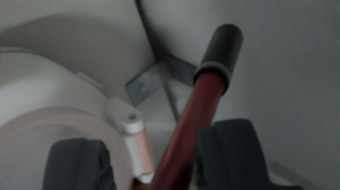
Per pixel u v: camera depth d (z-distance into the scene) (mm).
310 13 251
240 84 350
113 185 110
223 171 81
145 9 402
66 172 92
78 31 368
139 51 401
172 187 100
